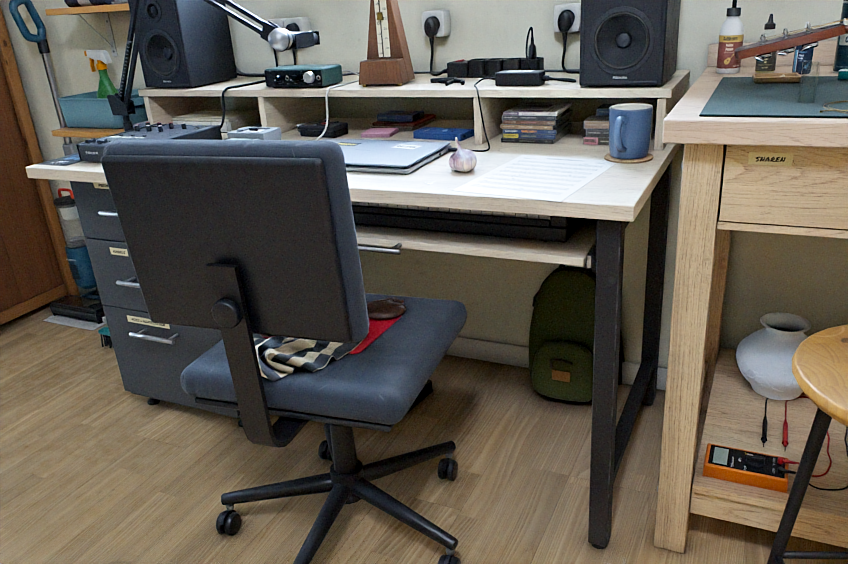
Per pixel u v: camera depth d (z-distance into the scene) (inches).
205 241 42.44
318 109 82.20
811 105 44.32
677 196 71.76
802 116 41.73
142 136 70.20
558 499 64.44
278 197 39.27
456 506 64.44
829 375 36.44
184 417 81.09
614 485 65.72
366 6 78.08
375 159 58.47
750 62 63.80
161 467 72.64
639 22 55.96
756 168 44.45
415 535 61.37
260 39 85.34
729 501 54.60
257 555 60.36
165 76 77.65
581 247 52.70
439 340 54.86
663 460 55.00
